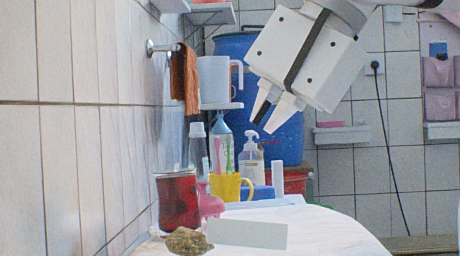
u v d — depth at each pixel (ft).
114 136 4.040
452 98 10.695
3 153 2.251
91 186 3.432
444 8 2.905
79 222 3.168
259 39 3.110
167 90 6.527
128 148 4.458
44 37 2.756
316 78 2.886
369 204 11.063
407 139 11.018
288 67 2.977
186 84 5.489
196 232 3.040
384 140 11.032
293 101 2.957
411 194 11.035
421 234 11.043
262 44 3.091
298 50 2.979
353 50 2.892
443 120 10.822
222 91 8.144
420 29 10.955
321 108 2.926
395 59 11.002
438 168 11.010
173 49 5.346
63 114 2.986
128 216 4.350
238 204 4.894
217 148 5.321
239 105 7.945
